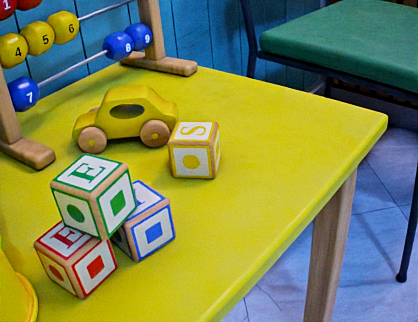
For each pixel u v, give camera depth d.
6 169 0.489
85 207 0.298
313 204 0.404
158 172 0.462
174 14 0.861
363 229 1.052
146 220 0.342
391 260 0.957
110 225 0.313
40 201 0.434
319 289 0.683
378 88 0.745
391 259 0.959
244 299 0.911
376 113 0.532
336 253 0.624
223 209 0.405
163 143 0.496
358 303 0.869
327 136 0.496
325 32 0.848
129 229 0.333
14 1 0.441
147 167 0.471
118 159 0.488
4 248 0.377
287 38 0.834
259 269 0.349
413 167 1.243
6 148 0.504
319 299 0.696
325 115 0.536
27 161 0.482
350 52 0.754
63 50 0.686
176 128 0.445
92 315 0.312
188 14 0.893
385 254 0.975
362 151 0.476
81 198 0.295
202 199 0.419
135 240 0.341
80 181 0.304
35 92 0.504
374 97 1.432
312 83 1.465
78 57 0.715
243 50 1.089
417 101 0.701
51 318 0.310
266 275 0.960
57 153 0.510
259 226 0.382
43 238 0.321
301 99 0.576
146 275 0.344
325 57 0.783
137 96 0.477
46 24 0.497
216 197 0.420
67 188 0.300
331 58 0.775
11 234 0.393
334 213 0.583
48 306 0.320
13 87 0.488
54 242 0.317
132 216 0.337
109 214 0.310
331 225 0.597
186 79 0.657
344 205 0.574
